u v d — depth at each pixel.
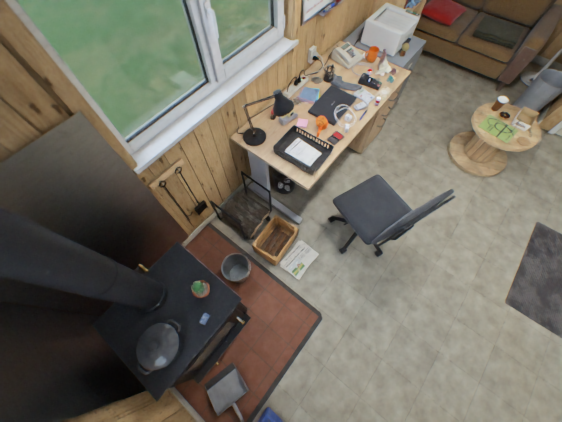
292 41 1.890
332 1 1.984
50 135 1.006
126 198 1.478
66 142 1.065
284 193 2.574
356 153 2.787
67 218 1.261
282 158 1.873
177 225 2.032
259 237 2.232
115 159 1.284
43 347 1.192
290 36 1.879
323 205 2.525
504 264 2.250
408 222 1.492
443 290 2.165
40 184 1.078
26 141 0.984
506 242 2.334
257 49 1.748
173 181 1.757
